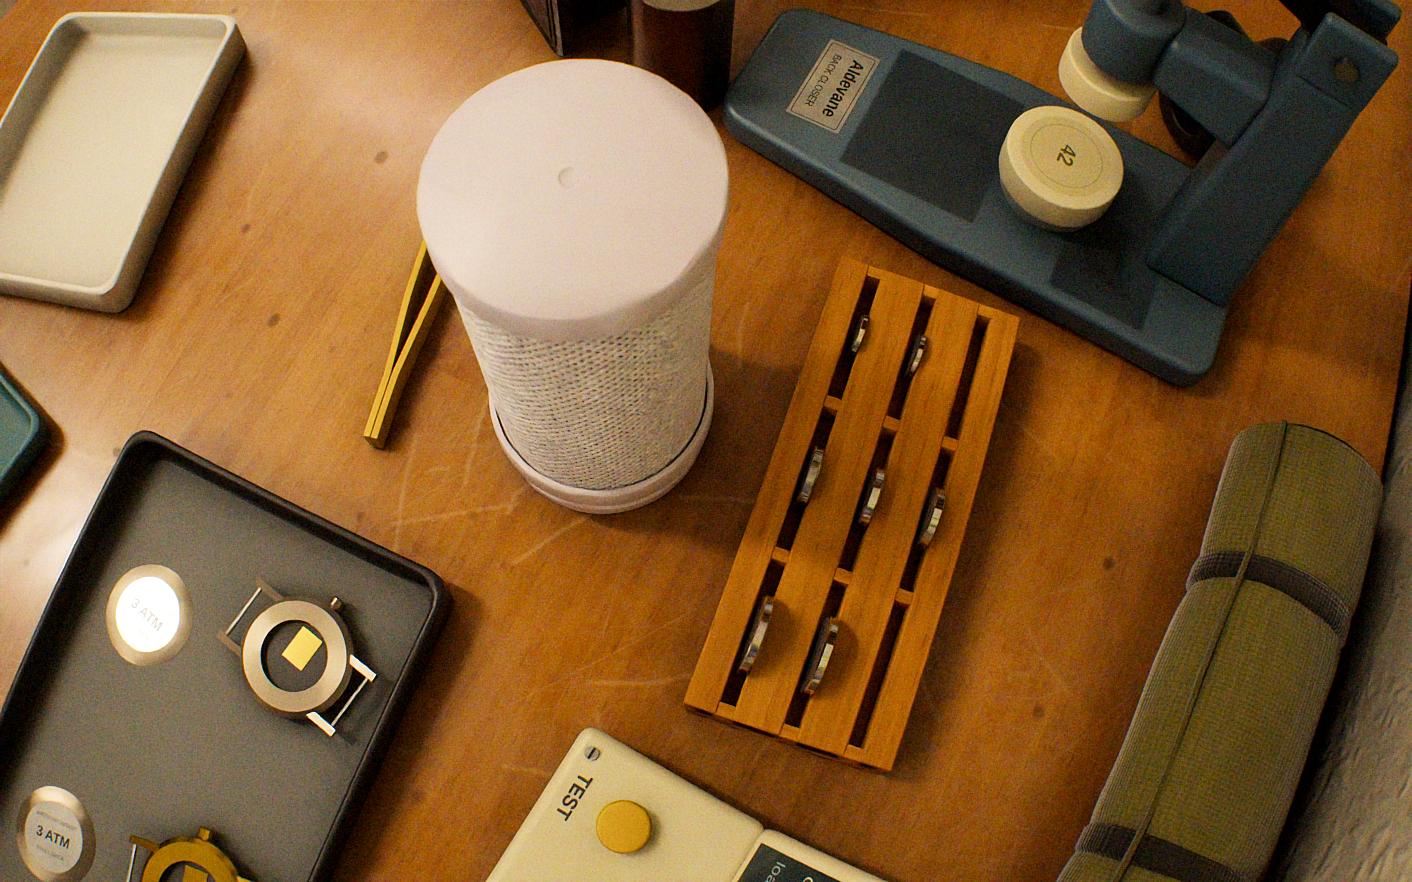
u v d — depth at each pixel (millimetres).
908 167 372
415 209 380
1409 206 398
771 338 365
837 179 371
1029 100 385
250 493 329
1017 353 366
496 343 241
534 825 283
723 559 339
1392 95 421
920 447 333
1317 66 245
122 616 320
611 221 223
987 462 352
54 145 387
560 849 281
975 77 388
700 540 341
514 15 413
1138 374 364
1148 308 356
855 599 316
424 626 313
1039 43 416
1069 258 361
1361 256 387
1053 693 325
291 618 316
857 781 315
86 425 349
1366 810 277
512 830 308
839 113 379
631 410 272
